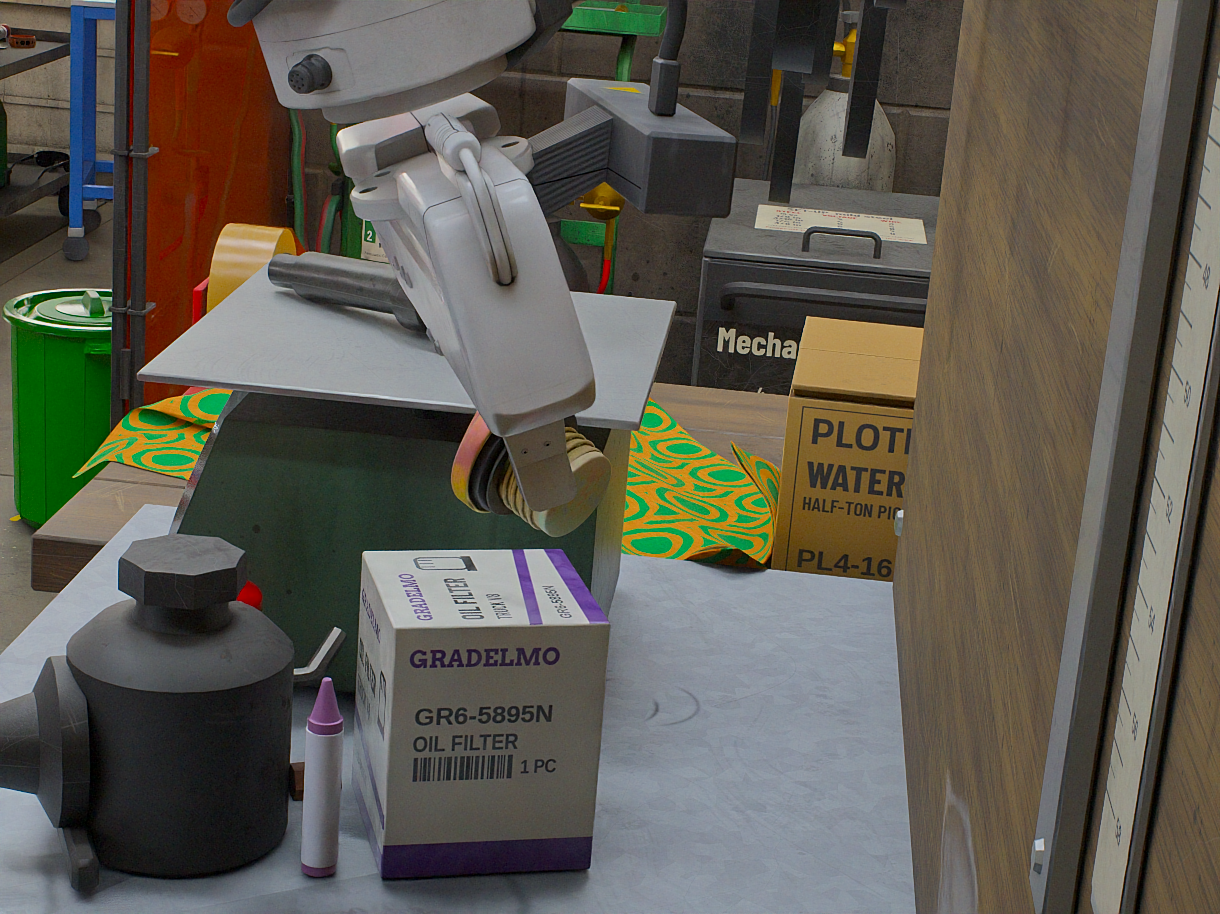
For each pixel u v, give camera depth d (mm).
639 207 709
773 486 1683
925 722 1105
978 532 937
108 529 1584
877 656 1356
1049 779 588
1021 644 752
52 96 7387
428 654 1009
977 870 814
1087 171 707
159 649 1008
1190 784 452
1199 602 461
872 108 1163
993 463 904
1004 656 797
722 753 1205
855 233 3132
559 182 751
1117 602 551
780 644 1363
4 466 4415
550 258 671
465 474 776
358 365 1202
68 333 3914
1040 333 788
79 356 3941
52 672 1022
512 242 668
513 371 674
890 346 1647
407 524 1194
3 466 4415
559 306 673
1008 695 774
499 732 1030
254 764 1027
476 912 1019
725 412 1998
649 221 4002
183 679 1000
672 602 1417
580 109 793
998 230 986
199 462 1250
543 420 684
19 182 6450
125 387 3155
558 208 754
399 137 779
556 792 1046
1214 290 456
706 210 713
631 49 3760
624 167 729
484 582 1064
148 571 1007
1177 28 511
